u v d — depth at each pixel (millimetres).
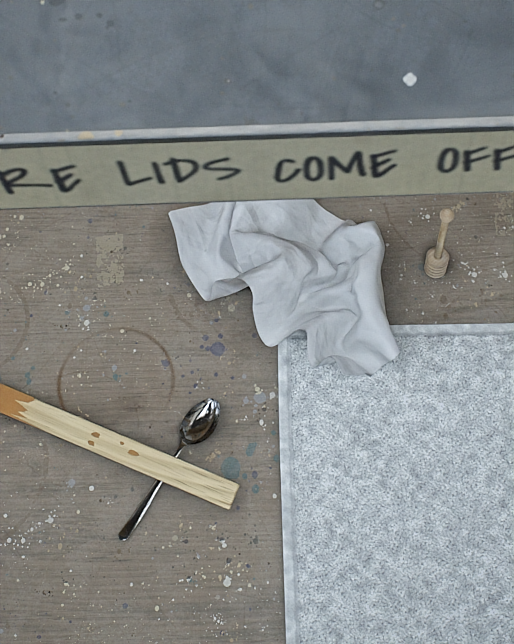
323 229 1093
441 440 993
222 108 247
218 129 250
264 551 957
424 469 982
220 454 997
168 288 1072
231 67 241
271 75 243
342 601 933
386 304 1058
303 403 1012
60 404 1022
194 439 998
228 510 974
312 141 252
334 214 1103
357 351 1024
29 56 239
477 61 241
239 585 945
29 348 1047
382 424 1001
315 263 1029
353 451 991
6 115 248
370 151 256
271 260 1025
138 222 1105
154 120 249
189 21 235
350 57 240
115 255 1089
